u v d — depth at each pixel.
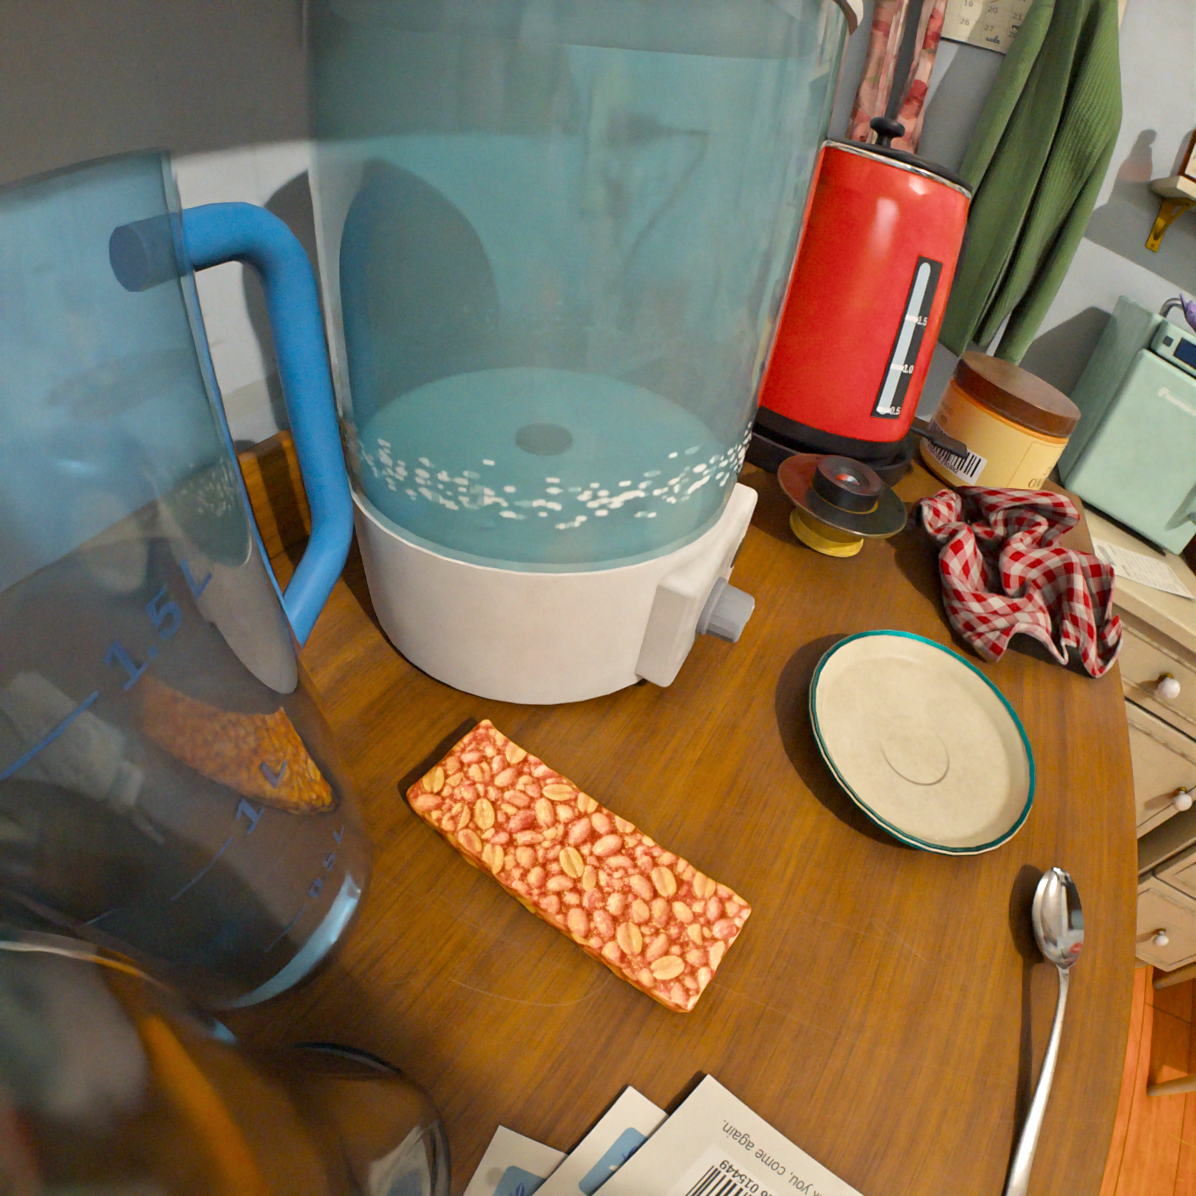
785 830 0.203
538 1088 0.135
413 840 0.188
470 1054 0.140
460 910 0.173
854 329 0.316
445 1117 0.126
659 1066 0.142
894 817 0.200
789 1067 0.141
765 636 0.275
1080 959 0.159
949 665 0.255
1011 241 0.590
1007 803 0.203
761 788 0.215
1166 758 0.581
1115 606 0.547
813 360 0.337
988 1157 0.111
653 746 0.226
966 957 0.165
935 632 0.288
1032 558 0.289
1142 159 0.487
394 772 0.206
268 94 0.178
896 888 0.186
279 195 0.213
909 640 0.261
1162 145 0.453
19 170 0.116
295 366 0.142
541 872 0.172
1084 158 0.474
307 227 0.235
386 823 0.192
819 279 0.311
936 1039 0.144
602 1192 0.112
